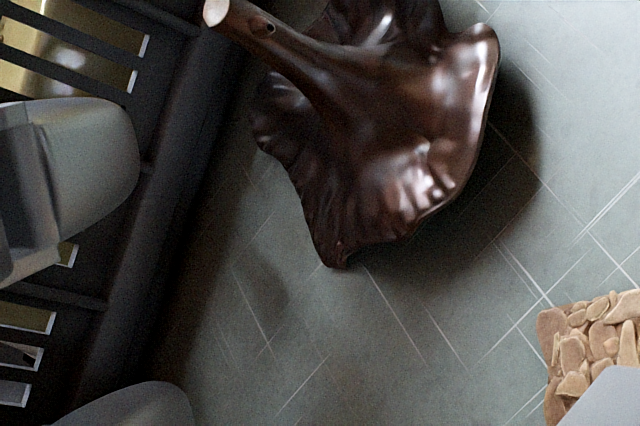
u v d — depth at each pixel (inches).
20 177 5.89
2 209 5.99
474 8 9.36
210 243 11.56
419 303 8.93
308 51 8.88
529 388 7.85
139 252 11.20
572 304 7.53
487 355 8.23
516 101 8.69
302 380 9.81
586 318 7.39
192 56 11.13
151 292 11.73
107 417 6.84
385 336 9.13
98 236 11.13
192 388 11.11
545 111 8.43
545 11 8.71
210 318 11.19
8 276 5.74
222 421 10.57
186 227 11.90
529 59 8.70
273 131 10.54
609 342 7.20
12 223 6.00
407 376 8.81
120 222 11.27
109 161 6.51
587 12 8.36
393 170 8.92
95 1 10.53
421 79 9.10
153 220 11.23
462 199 8.86
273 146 10.47
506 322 8.17
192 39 11.18
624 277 7.48
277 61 8.85
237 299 10.91
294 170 10.12
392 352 9.02
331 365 9.56
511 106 8.72
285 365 10.05
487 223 8.58
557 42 8.52
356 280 9.60
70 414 6.91
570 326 7.49
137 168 6.96
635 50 7.92
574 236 7.90
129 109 11.05
